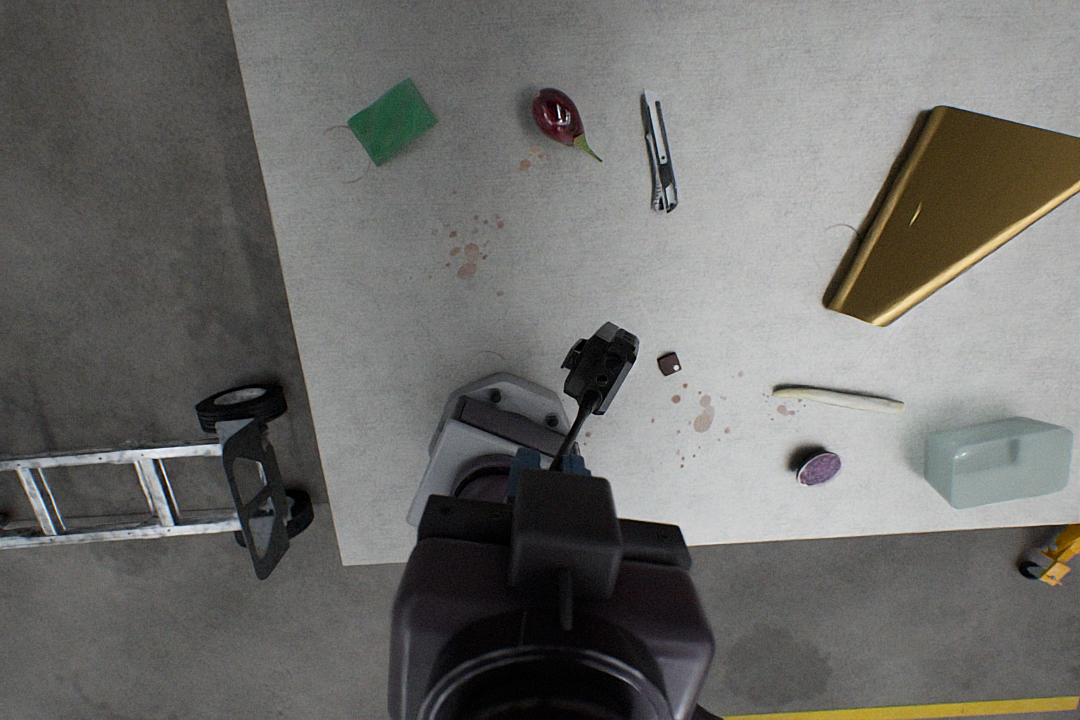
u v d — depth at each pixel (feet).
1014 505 2.998
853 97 2.318
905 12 2.220
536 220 2.457
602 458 2.854
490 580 0.490
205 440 5.043
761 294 2.587
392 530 2.972
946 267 2.338
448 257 2.503
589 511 0.501
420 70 2.254
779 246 2.516
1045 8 2.225
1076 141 2.114
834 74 2.288
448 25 2.203
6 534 5.273
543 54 2.243
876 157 2.398
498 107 2.304
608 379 1.194
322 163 2.362
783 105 2.323
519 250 2.499
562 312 2.597
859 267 2.465
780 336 2.657
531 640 0.409
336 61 2.237
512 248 2.495
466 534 0.549
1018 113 2.351
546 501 0.506
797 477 2.825
